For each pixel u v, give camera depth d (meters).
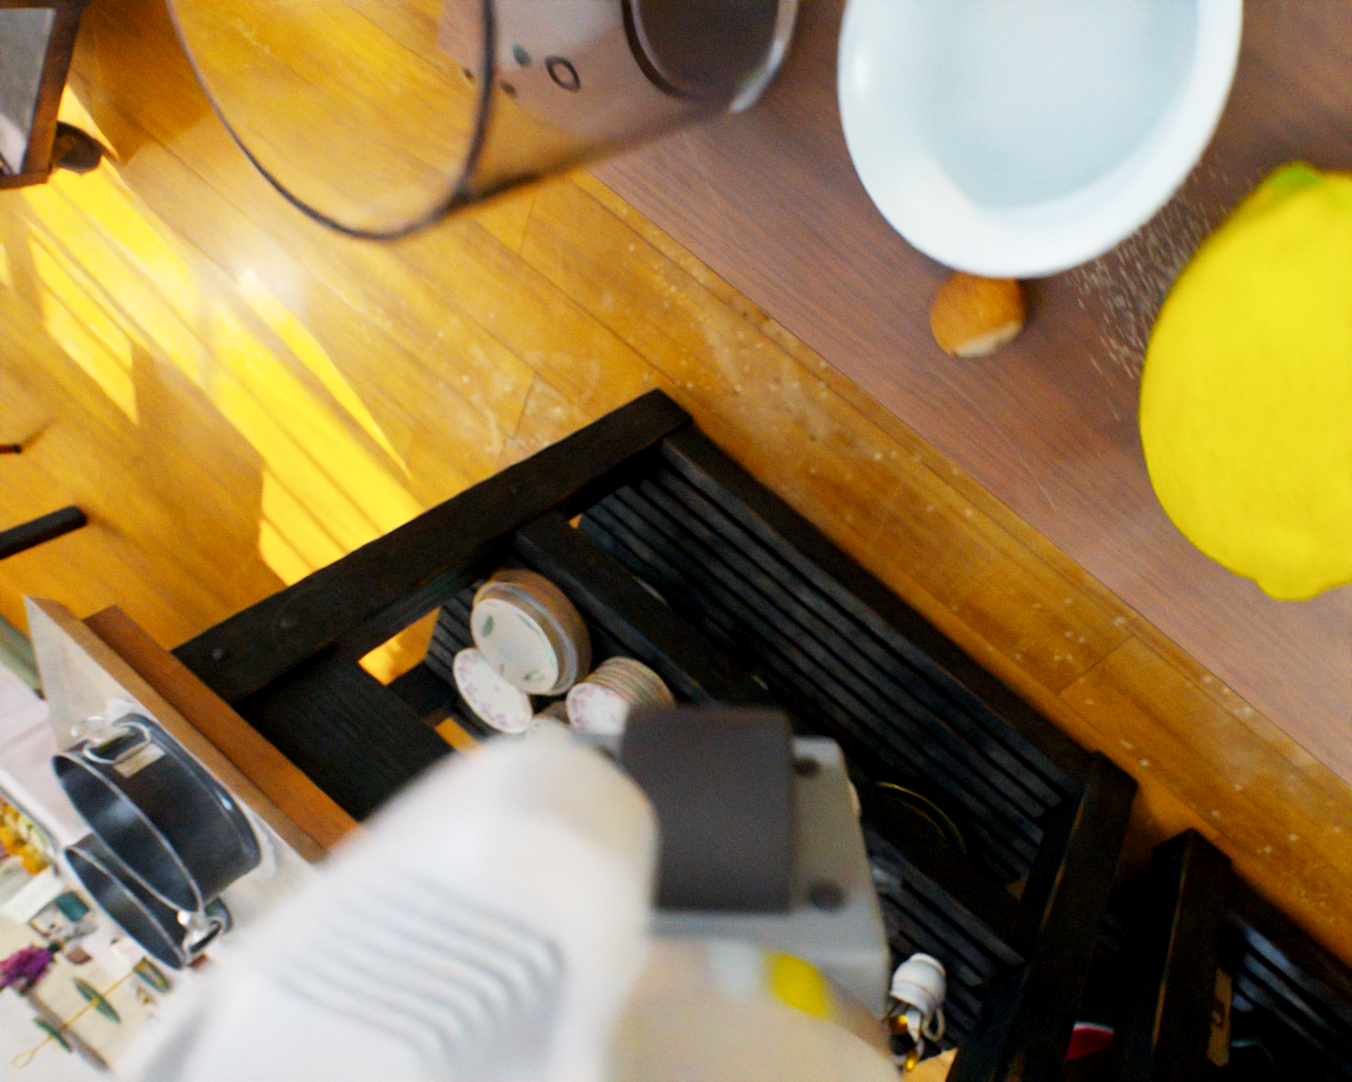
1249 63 0.205
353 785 0.893
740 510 1.439
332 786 0.883
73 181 2.038
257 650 0.912
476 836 0.084
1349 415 0.172
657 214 0.301
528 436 1.731
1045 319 0.257
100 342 2.355
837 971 0.136
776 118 0.265
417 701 1.432
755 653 1.608
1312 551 0.193
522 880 0.082
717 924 0.139
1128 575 0.286
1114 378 0.256
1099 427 0.266
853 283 0.280
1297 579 0.206
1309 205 0.178
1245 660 0.281
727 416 1.476
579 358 1.566
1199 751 1.367
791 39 0.251
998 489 0.293
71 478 2.903
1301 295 0.173
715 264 0.300
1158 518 0.271
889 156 0.212
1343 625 0.261
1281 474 0.184
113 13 1.690
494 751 0.096
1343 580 0.203
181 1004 0.106
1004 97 0.225
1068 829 1.326
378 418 1.933
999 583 1.388
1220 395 0.186
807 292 0.289
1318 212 0.176
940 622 1.481
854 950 0.136
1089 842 1.309
